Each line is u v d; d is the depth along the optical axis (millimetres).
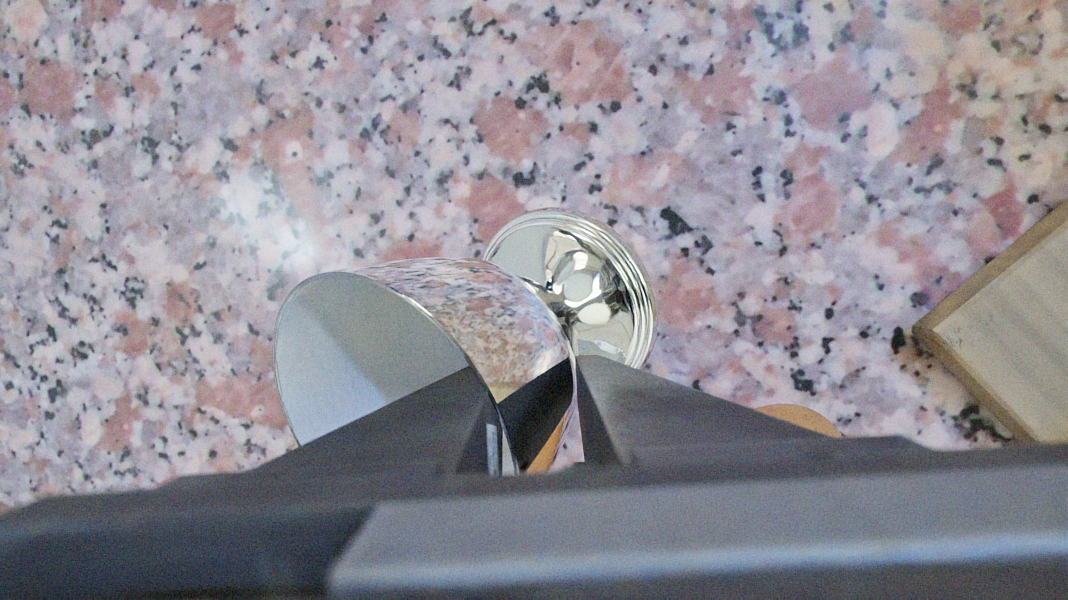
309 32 239
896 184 207
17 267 266
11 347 268
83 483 266
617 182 223
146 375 258
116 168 256
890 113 207
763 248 215
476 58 229
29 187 263
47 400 267
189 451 257
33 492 270
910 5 204
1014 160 201
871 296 210
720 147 216
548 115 225
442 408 84
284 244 245
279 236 245
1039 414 189
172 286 254
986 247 204
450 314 99
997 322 189
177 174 251
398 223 237
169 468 259
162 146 252
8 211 265
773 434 62
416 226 236
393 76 234
